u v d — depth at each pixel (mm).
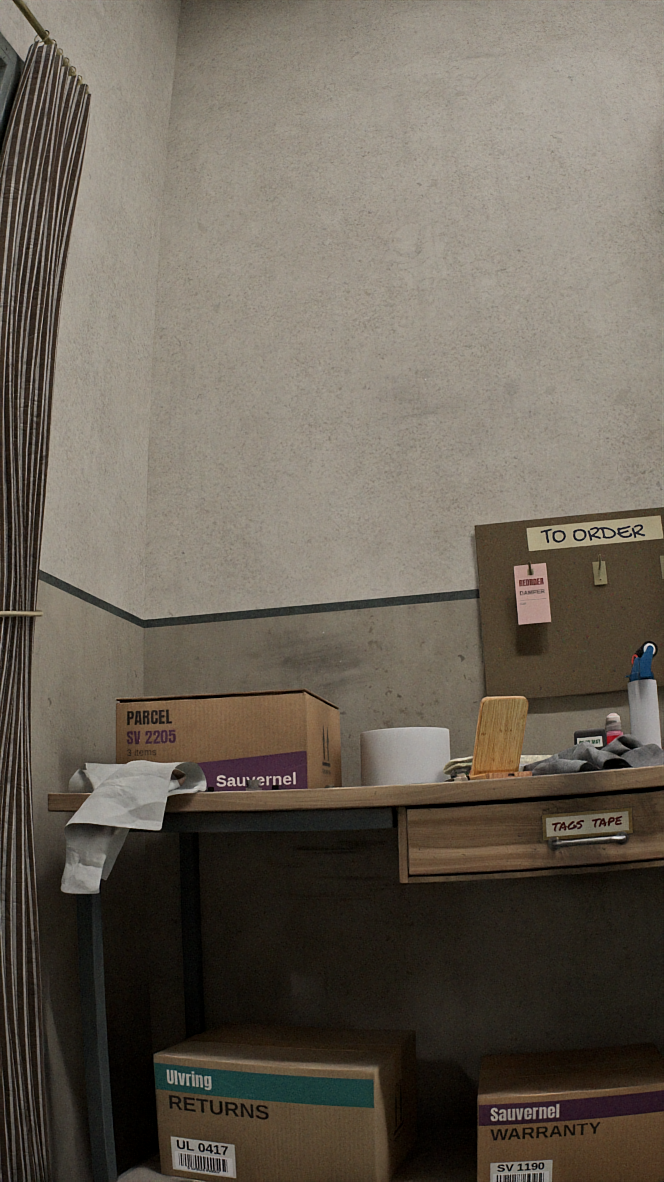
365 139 2064
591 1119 1141
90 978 1294
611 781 1142
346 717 1757
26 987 1194
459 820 1203
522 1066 1330
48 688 1519
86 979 1295
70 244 1695
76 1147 1357
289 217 2062
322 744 1499
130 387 1940
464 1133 1444
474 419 1826
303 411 1930
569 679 1646
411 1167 1291
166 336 2070
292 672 1806
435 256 1936
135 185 2018
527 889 1594
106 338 1838
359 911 1664
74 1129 1365
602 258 1832
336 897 1682
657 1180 1093
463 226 1936
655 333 1764
